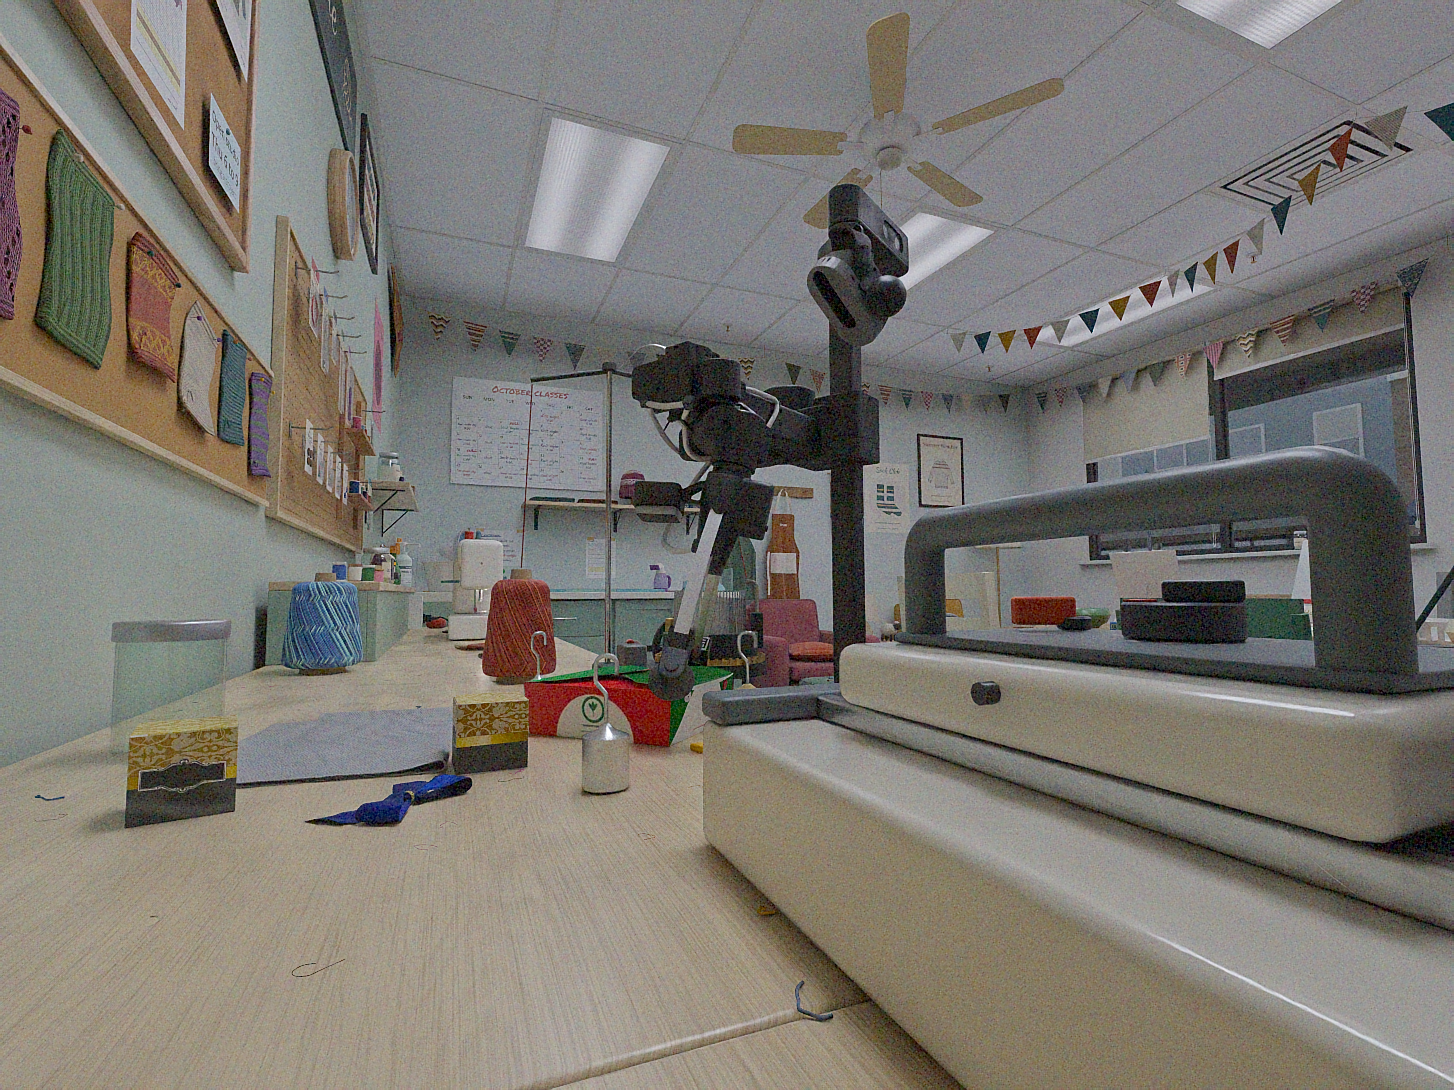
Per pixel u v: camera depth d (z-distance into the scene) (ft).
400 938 0.856
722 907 0.937
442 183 10.554
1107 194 10.920
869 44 6.835
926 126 9.306
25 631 1.926
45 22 1.956
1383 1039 0.331
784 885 0.883
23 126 1.729
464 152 9.816
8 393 1.830
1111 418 18.385
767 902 0.951
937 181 9.183
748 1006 0.712
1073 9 7.445
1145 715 0.592
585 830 1.244
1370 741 0.455
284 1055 0.640
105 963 0.801
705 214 11.445
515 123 9.215
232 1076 0.612
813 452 3.201
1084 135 9.501
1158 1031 0.418
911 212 11.363
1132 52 8.041
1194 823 0.577
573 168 10.170
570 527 15.561
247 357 3.780
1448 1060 0.314
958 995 0.581
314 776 1.571
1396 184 10.682
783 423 2.943
